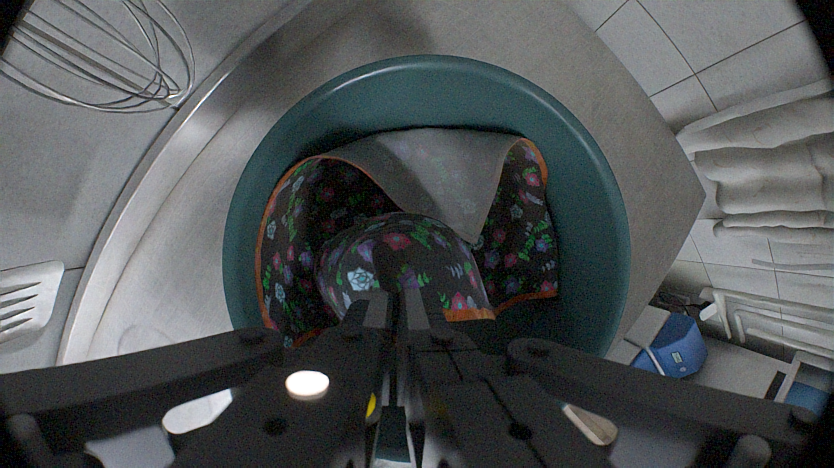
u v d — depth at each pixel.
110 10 0.067
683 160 0.223
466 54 0.206
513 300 0.192
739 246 0.430
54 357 0.151
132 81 0.113
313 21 0.179
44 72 0.054
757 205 0.305
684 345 0.585
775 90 0.182
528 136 0.150
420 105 0.154
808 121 0.134
